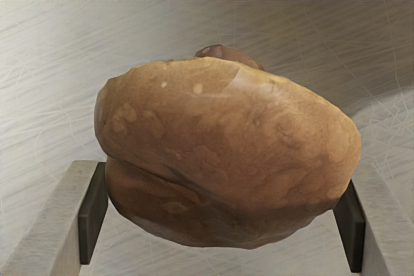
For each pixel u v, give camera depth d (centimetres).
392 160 24.0
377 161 24.0
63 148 26.0
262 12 26.0
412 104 24.3
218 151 16.3
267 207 17.3
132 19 26.8
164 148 16.8
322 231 23.8
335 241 23.7
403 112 24.3
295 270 23.7
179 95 16.0
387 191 17.8
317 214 17.9
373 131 24.3
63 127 26.2
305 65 25.2
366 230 16.6
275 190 16.9
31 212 25.7
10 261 15.1
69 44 27.0
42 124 26.4
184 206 18.3
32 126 26.4
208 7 26.4
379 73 24.7
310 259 23.7
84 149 25.9
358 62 25.0
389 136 24.2
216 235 18.8
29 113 26.6
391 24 25.1
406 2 25.2
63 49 27.0
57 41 27.1
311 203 17.5
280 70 25.4
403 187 23.7
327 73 25.0
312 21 25.6
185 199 18.2
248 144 16.2
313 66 25.2
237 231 18.0
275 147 16.2
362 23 25.3
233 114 16.0
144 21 26.7
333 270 23.5
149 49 26.4
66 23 27.2
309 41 25.4
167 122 16.3
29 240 16.0
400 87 24.5
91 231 17.9
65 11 27.3
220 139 16.2
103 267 24.7
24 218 25.6
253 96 15.9
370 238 16.1
